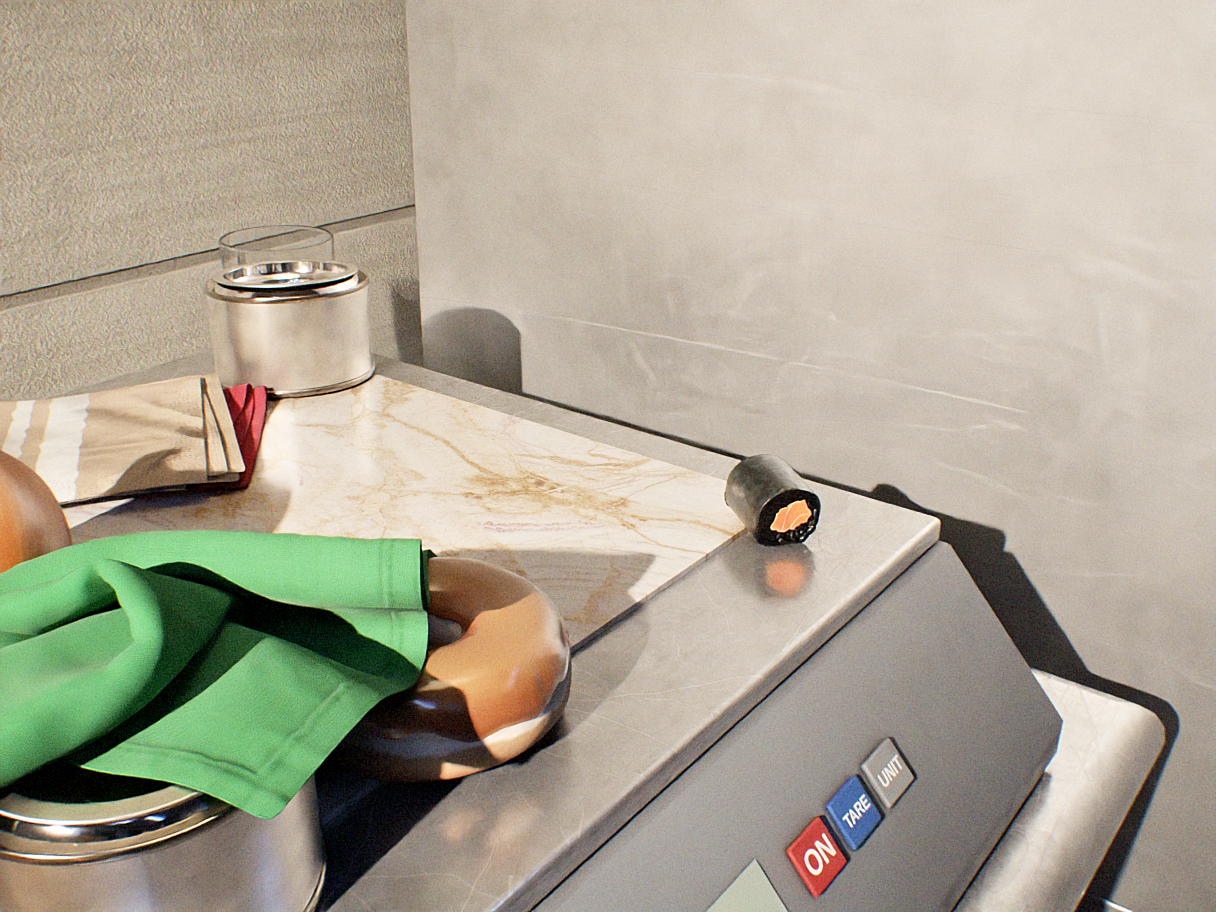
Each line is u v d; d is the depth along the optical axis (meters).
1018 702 0.505
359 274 0.678
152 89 0.813
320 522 0.505
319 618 0.350
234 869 0.274
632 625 0.438
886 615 0.476
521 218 0.820
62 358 0.809
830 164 0.671
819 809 0.405
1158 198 0.575
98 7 0.769
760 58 0.677
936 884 0.424
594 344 0.816
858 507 0.531
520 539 0.493
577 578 0.464
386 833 0.336
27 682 0.275
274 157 0.906
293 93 0.905
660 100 0.725
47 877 0.255
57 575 0.314
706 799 0.377
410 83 0.843
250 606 0.346
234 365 0.634
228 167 0.876
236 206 0.890
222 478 0.528
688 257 0.748
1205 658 0.631
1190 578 0.622
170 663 0.285
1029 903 0.455
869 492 0.722
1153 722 0.568
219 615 0.312
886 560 0.486
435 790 0.353
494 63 0.793
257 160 0.894
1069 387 0.629
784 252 0.706
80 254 0.801
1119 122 0.575
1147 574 0.635
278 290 0.621
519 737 0.352
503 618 0.371
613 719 0.386
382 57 0.965
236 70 0.861
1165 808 0.671
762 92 0.683
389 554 0.324
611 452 0.576
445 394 0.653
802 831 0.394
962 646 0.498
